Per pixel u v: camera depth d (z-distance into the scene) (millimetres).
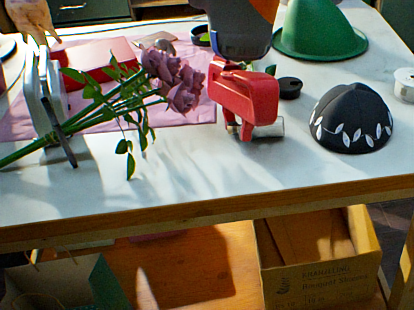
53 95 665
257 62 970
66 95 800
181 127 776
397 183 730
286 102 854
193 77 692
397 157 749
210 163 709
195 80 688
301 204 797
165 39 953
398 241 1744
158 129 768
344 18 1011
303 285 1114
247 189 670
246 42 633
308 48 989
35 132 744
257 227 1419
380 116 745
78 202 626
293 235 1389
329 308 1225
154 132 761
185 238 1374
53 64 736
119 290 1086
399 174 718
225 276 1280
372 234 1157
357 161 734
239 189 668
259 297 1236
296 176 698
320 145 760
